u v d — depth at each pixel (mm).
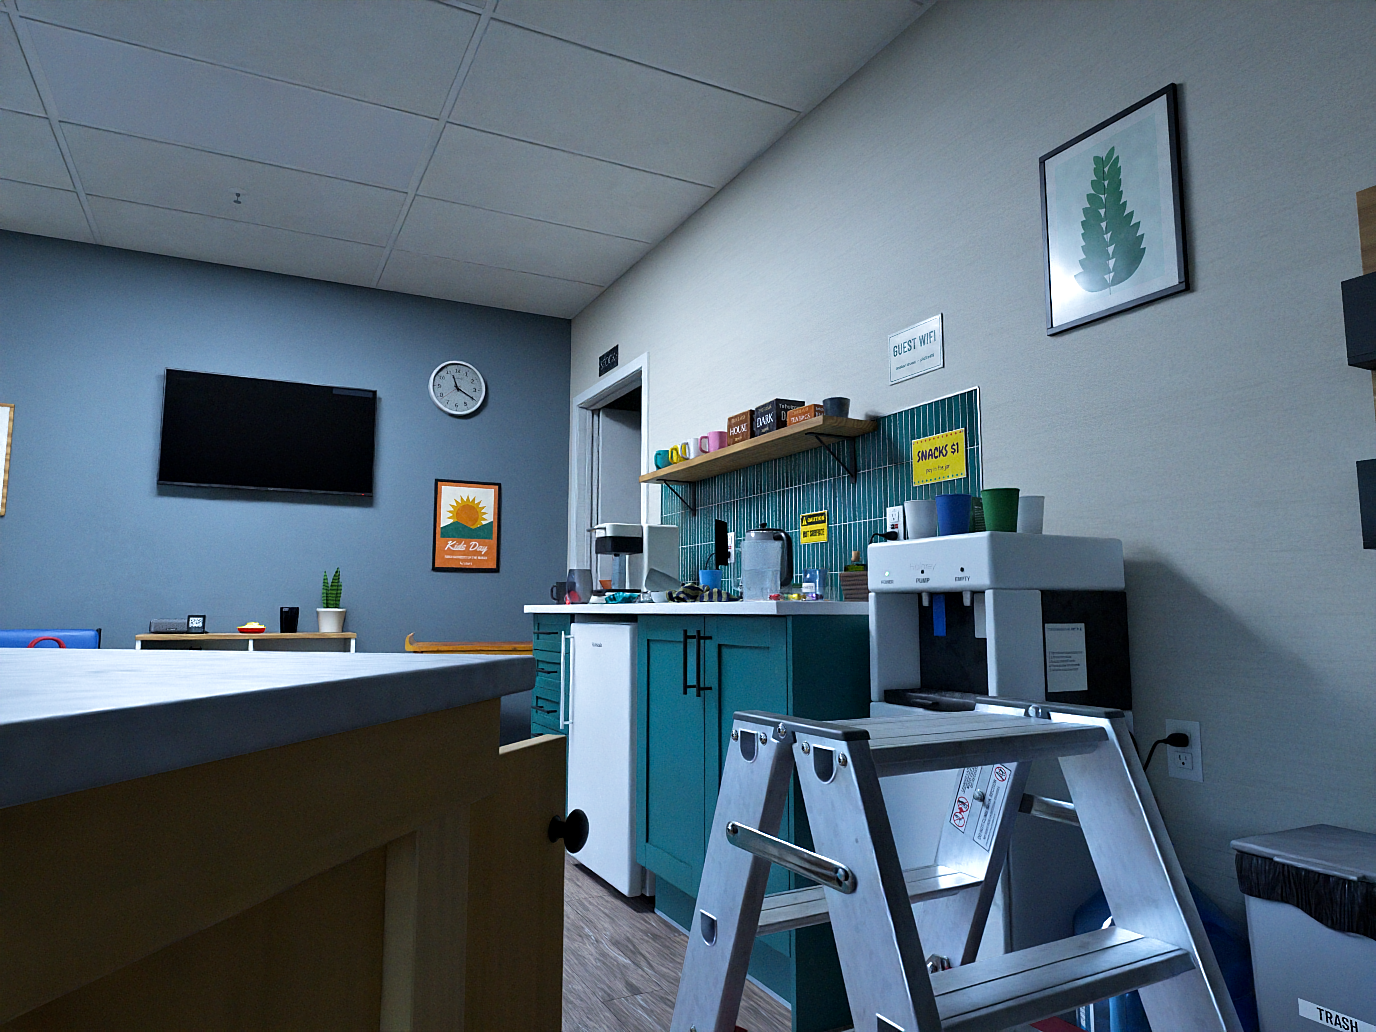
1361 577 1466
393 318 4720
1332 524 1509
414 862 360
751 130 3135
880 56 2693
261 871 257
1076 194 2004
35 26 2587
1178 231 1775
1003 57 2241
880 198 2657
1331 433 1518
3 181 3521
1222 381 1692
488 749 407
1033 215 2127
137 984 240
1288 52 1615
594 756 2901
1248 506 1636
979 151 2299
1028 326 2123
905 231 2546
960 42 2384
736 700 2142
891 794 1860
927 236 2461
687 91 2901
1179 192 1778
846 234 2801
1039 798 1141
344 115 3048
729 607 2100
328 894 323
